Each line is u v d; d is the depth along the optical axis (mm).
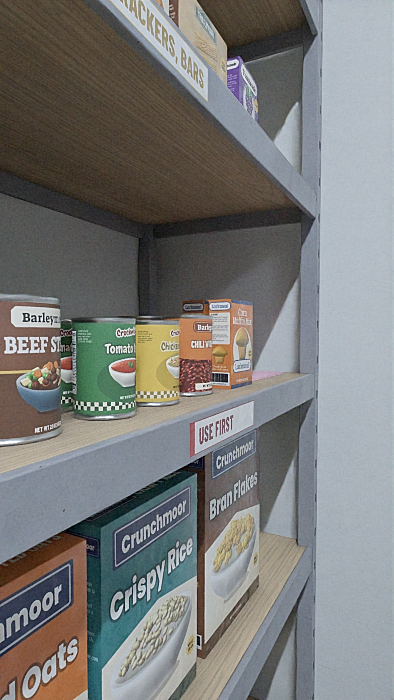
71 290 957
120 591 462
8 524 269
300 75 1024
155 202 958
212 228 1082
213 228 1081
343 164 988
